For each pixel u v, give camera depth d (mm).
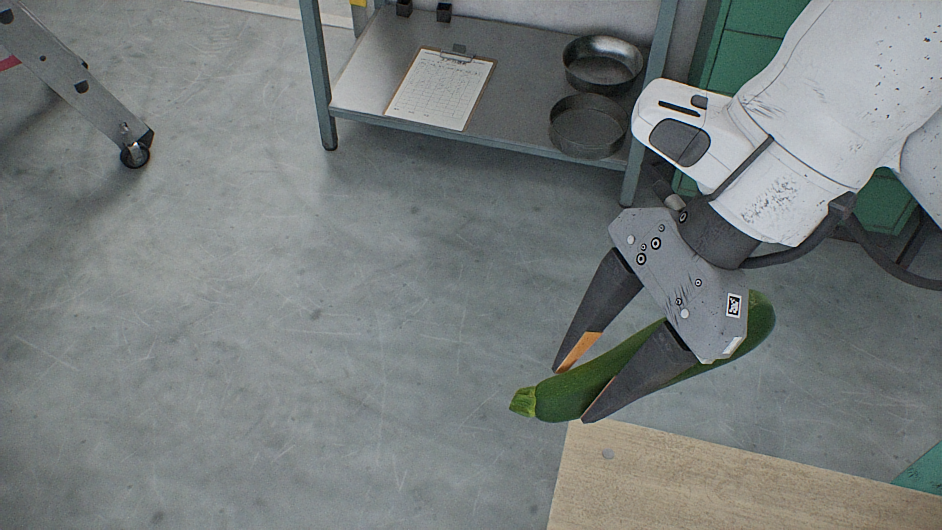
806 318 2008
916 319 2012
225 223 2174
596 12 2412
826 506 913
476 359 1919
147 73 2560
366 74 2319
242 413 1821
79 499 1691
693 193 2153
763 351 1946
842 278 2089
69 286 2035
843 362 1930
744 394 1872
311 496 1703
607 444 956
